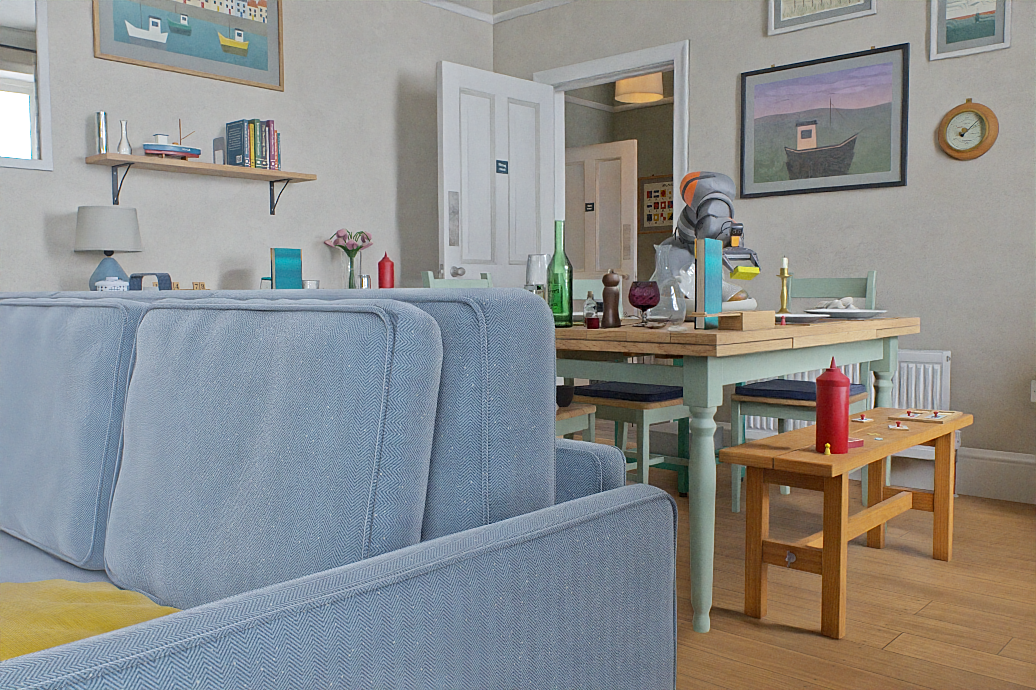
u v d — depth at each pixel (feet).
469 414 3.390
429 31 16.695
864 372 11.590
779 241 14.109
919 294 12.747
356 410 3.136
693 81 14.979
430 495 3.512
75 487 4.486
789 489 12.813
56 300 5.079
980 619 7.768
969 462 12.357
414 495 3.138
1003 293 12.029
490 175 15.921
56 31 11.885
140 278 5.636
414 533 3.166
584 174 24.098
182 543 3.701
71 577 4.514
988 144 11.980
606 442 16.731
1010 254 11.949
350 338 3.181
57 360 4.775
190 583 3.639
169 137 13.080
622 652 3.512
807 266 13.826
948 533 9.373
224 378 3.667
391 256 16.224
